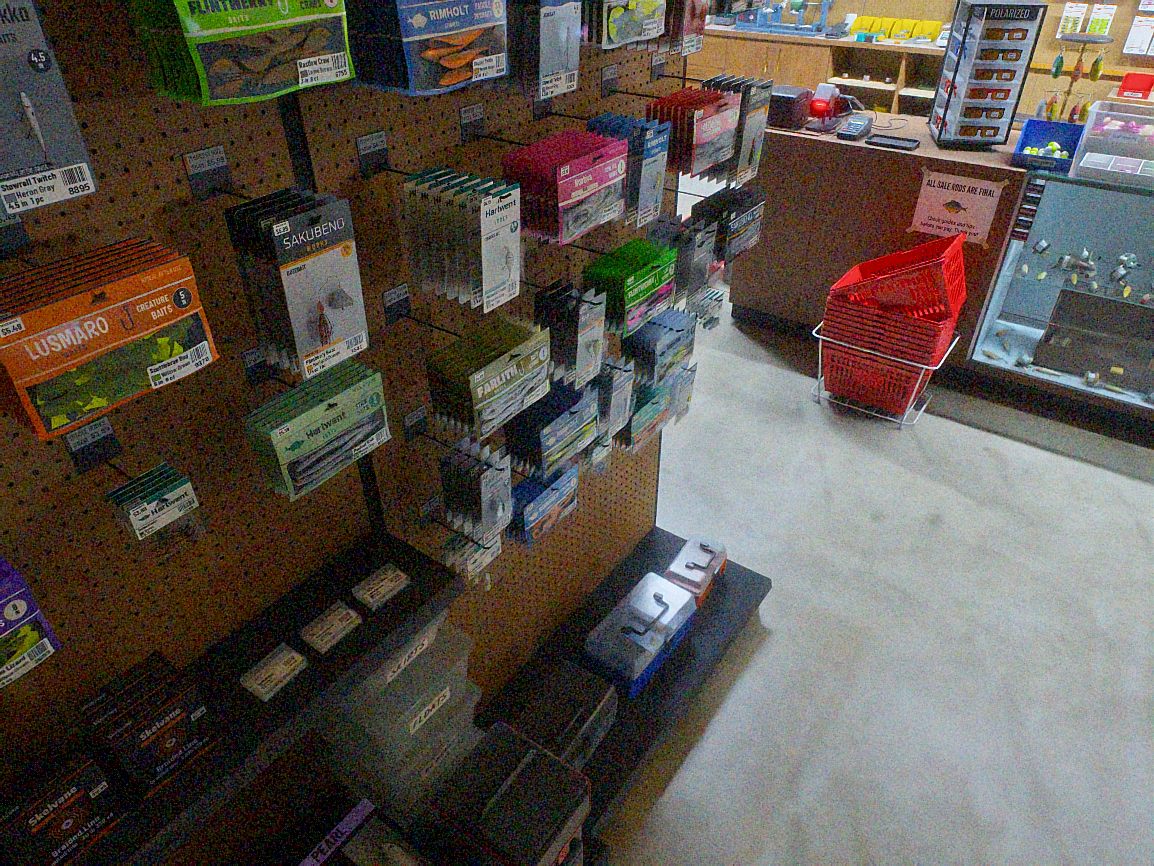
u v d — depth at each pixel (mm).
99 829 902
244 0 677
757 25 5528
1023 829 1754
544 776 1239
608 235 1634
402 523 1397
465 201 984
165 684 949
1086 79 4907
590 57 1386
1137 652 2151
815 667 2122
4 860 886
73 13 734
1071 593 2332
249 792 1307
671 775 1870
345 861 1163
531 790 1220
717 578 2161
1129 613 2266
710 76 5862
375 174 1085
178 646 1084
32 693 931
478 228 991
